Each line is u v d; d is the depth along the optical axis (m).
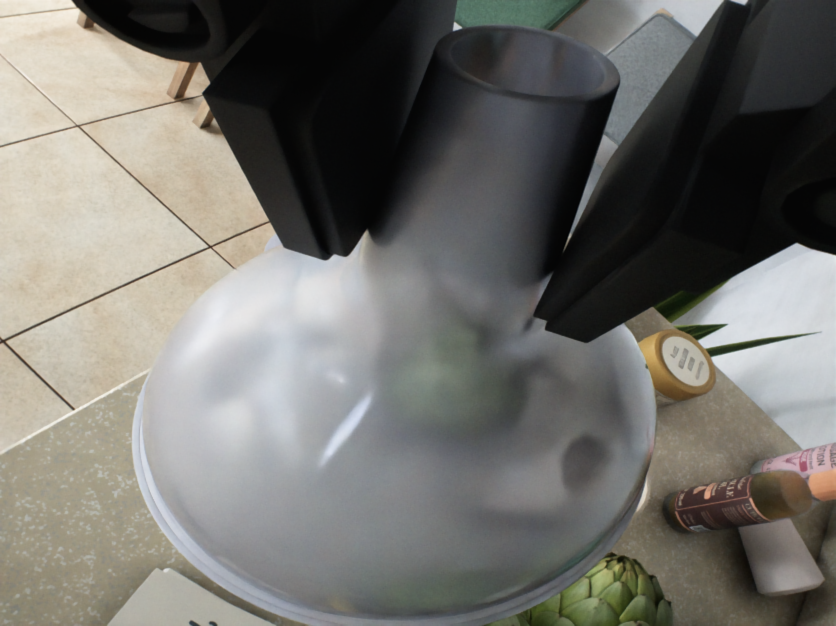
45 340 1.211
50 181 1.398
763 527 0.525
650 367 0.540
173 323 1.367
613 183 0.064
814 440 0.826
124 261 1.387
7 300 1.212
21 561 0.298
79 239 1.360
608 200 0.061
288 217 0.064
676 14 1.449
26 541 0.304
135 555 0.326
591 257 0.053
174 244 1.473
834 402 0.881
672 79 0.058
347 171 0.059
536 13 1.435
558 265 0.078
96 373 1.228
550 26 1.444
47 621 0.288
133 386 0.378
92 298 1.306
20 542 0.302
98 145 1.516
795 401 0.966
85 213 1.401
